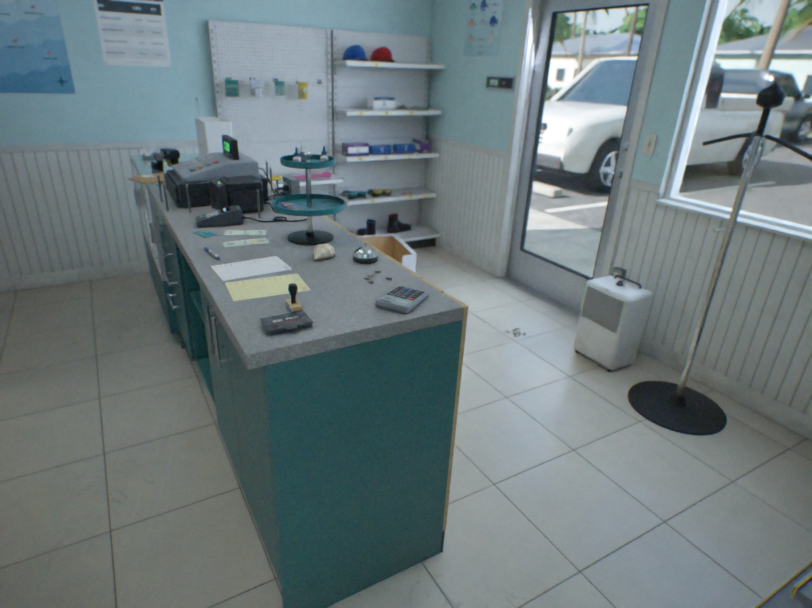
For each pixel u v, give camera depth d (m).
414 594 1.668
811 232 2.363
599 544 1.871
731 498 2.100
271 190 2.621
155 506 1.958
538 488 2.113
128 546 1.793
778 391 2.558
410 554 1.729
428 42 4.469
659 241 2.970
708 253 2.738
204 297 1.839
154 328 3.251
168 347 3.042
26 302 3.526
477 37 3.988
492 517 1.967
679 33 2.669
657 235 2.974
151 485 2.053
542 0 3.485
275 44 3.885
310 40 3.997
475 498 2.051
